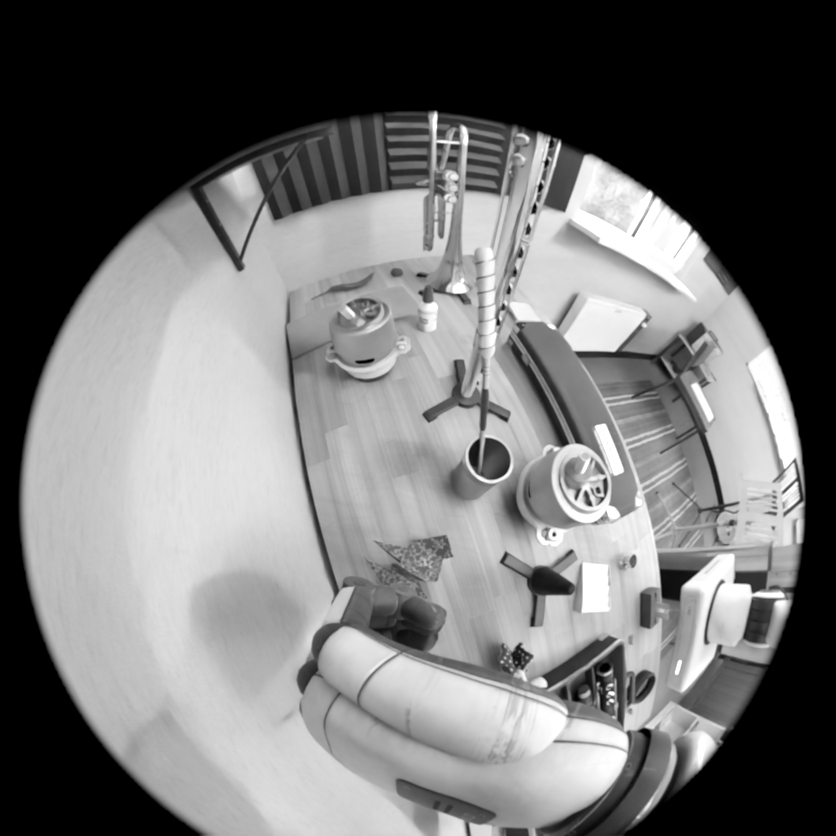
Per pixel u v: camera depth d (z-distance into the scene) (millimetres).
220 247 127
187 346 124
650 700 259
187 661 77
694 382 688
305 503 361
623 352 1176
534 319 395
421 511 353
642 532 334
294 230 287
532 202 58
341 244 390
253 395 258
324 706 67
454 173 111
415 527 350
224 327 185
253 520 209
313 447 373
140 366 73
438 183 153
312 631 243
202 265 108
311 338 411
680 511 1055
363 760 55
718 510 1031
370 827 83
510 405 376
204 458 152
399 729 55
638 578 321
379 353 312
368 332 268
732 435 698
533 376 367
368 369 334
